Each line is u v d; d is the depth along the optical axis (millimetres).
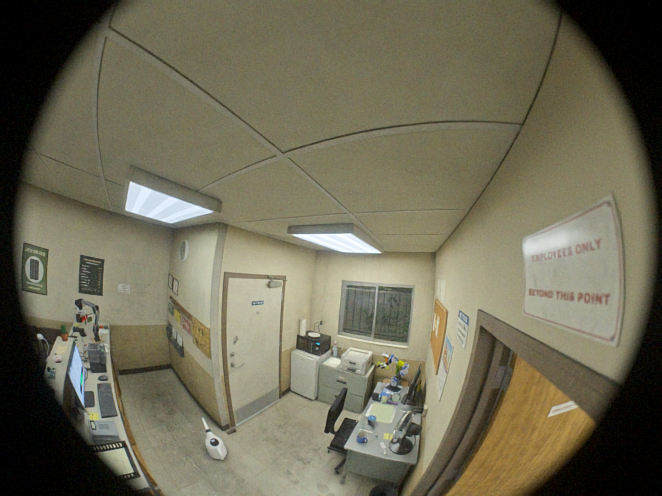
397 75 238
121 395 693
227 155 524
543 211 224
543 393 249
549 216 204
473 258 743
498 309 419
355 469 737
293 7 121
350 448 813
